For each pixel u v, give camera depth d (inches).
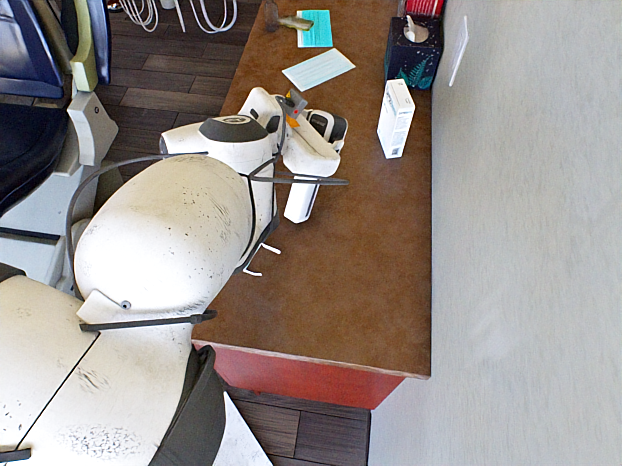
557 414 12.33
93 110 56.34
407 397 34.24
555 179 14.34
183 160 13.16
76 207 63.95
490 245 19.81
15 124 55.54
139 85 92.36
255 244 20.72
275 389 51.81
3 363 8.29
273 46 45.60
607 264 10.94
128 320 9.89
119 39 101.10
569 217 13.12
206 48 99.03
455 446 20.94
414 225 33.58
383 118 36.37
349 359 28.10
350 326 29.29
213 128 21.73
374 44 45.72
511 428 15.15
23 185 48.60
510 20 20.97
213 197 11.83
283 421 56.88
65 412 8.46
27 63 53.05
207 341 28.81
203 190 11.72
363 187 35.57
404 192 35.29
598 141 12.06
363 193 35.25
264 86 42.23
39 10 51.24
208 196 11.67
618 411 9.79
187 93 90.91
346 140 38.37
